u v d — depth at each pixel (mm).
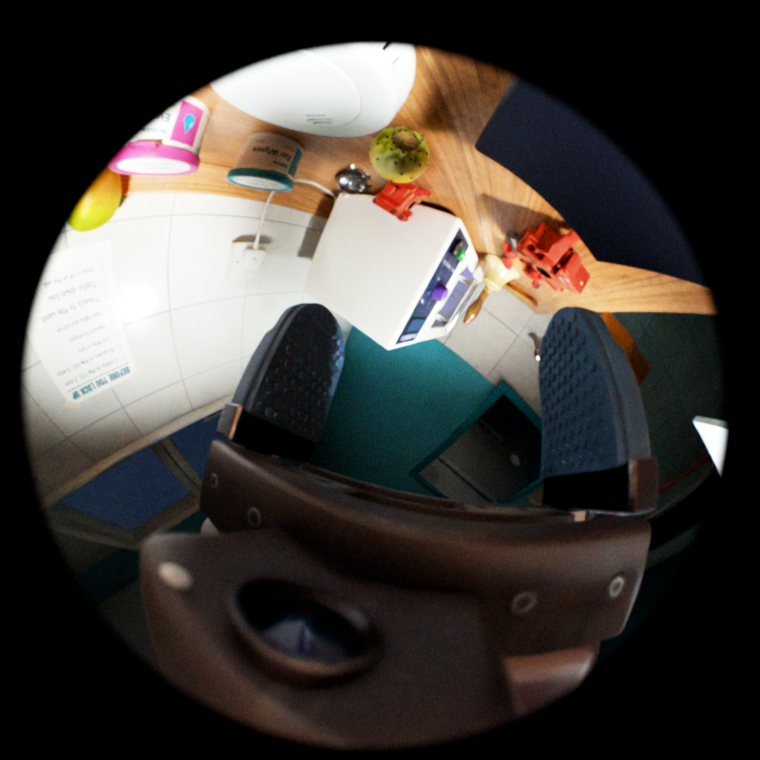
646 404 224
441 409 787
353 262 273
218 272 272
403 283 244
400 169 70
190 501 635
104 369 125
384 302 272
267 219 264
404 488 1093
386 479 1151
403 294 250
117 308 110
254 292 391
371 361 895
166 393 313
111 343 125
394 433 976
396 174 77
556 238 68
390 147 52
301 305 64
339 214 245
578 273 76
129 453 221
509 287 358
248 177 84
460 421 755
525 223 98
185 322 275
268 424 57
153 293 169
